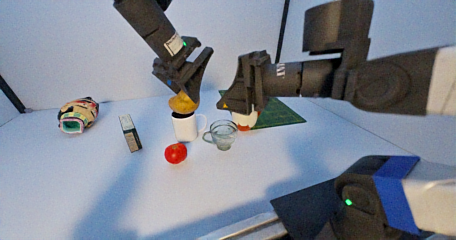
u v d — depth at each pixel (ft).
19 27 1.983
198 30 2.624
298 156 1.590
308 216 0.949
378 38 1.714
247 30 2.871
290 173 1.409
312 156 1.589
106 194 1.242
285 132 1.945
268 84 0.807
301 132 1.943
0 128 2.051
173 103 1.154
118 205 1.166
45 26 2.050
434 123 1.439
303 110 2.440
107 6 2.137
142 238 0.984
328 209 0.984
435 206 0.495
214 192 1.253
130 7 0.707
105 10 2.151
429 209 0.505
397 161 0.644
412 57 0.441
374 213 0.614
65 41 2.182
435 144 1.455
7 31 1.969
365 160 0.737
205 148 1.700
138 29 0.797
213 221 1.068
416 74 0.444
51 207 1.155
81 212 1.123
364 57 0.648
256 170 1.440
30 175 1.404
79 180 1.356
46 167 1.482
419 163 0.604
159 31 0.821
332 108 2.366
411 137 1.600
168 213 1.114
